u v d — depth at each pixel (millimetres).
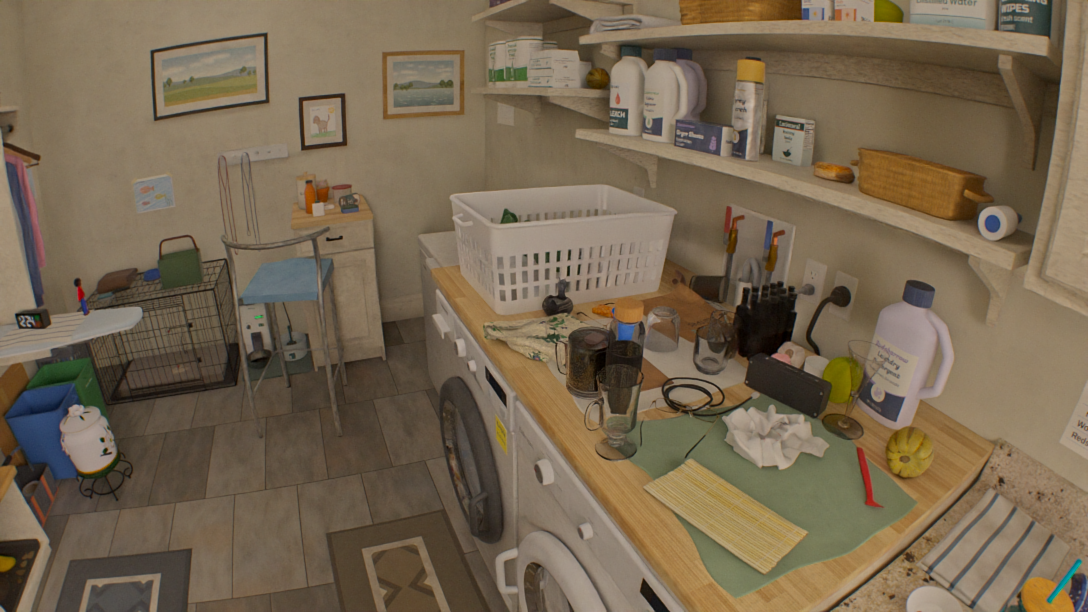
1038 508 706
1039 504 705
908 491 747
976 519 734
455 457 1802
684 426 965
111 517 1731
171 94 2554
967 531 712
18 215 1542
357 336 3060
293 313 3424
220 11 2504
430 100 3274
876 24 702
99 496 1826
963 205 717
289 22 2720
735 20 1047
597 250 1444
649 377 1124
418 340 3467
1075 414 653
